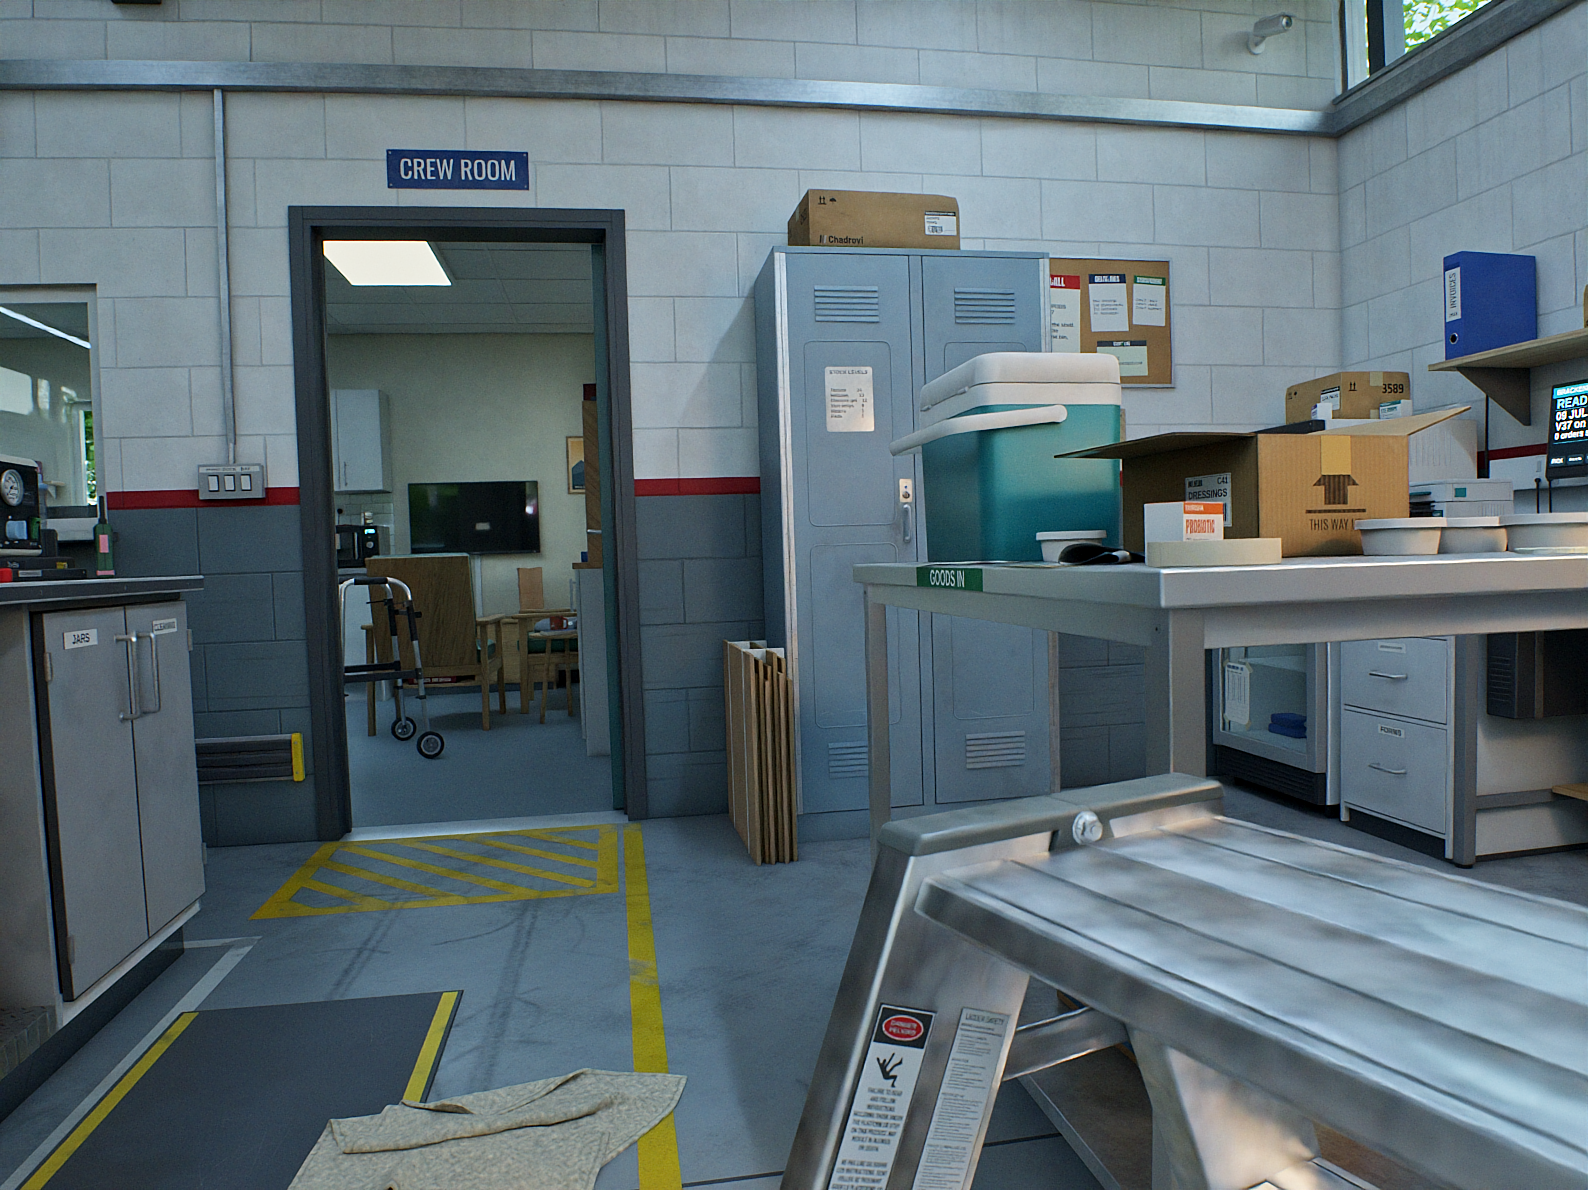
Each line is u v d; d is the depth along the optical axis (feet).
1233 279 12.999
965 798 11.115
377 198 11.201
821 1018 6.679
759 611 12.133
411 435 24.889
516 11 11.362
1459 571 3.164
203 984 7.424
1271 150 13.019
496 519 25.111
